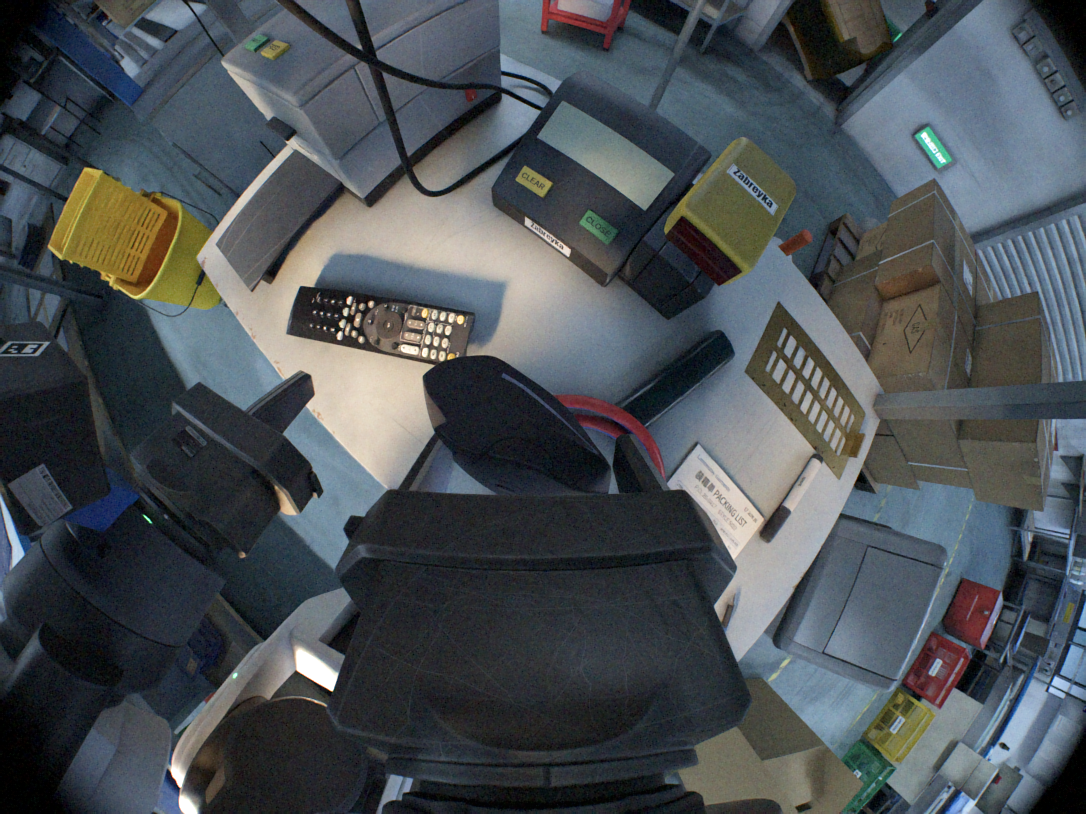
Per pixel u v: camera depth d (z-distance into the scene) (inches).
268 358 11.36
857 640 14.97
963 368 22.93
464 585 2.43
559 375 12.35
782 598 12.73
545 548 2.76
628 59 49.25
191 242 25.99
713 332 12.46
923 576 13.07
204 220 40.00
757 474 12.86
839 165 53.35
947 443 23.76
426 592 2.32
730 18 42.97
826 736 45.39
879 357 30.06
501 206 12.13
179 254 24.69
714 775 27.77
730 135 49.87
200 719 3.53
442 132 11.83
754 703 36.58
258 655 6.03
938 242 23.76
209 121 21.55
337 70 5.85
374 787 4.75
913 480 33.17
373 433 11.66
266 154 33.06
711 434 12.74
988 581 56.25
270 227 10.39
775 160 50.65
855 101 46.80
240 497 4.38
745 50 53.78
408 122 9.85
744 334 13.13
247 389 39.99
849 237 45.32
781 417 13.11
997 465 17.48
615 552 2.71
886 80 34.93
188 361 38.79
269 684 6.35
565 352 12.41
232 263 10.15
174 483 3.59
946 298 23.09
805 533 12.99
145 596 2.27
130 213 21.69
